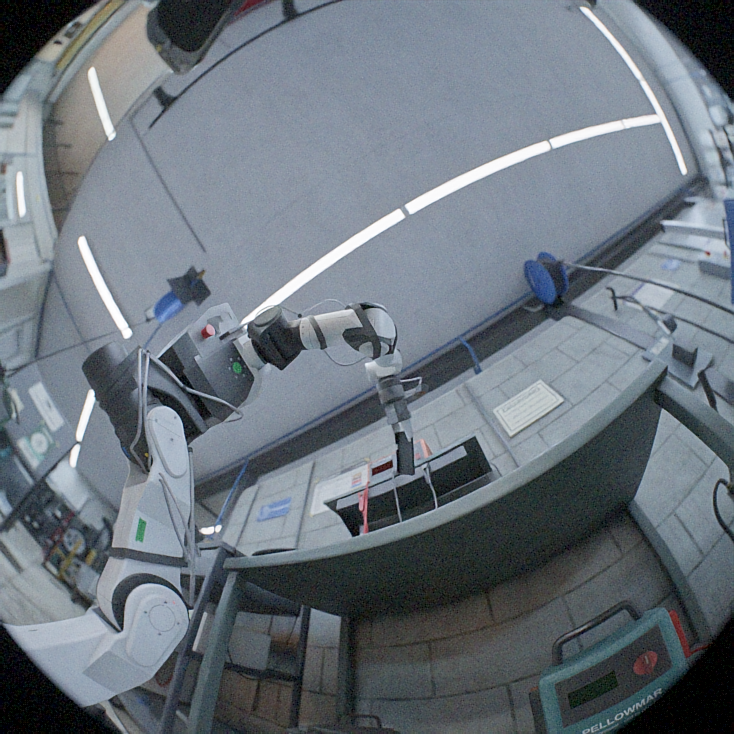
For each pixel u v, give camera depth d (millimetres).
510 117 1223
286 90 1187
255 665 381
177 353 486
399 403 828
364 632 589
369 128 1361
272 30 830
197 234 1645
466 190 1532
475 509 331
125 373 344
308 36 914
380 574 429
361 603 544
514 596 470
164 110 1079
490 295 1841
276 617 766
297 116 1302
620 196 1340
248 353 666
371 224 1661
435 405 1586
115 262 1666
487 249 1702
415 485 956
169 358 489
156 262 1710
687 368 482
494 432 1116
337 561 400
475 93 1162
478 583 500
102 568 1165
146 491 289
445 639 452
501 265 1744
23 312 1349
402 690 320
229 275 1792
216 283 1813
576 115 1068
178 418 415
